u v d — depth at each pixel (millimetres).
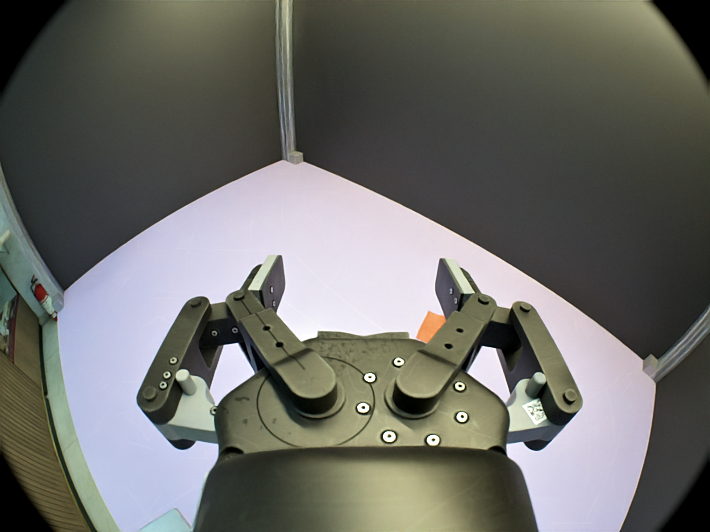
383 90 601
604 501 209
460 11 351
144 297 516
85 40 209
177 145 641
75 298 484
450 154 591
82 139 381
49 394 828
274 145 921
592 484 247
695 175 173
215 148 749
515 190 526
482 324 88
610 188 358
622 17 124
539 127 410
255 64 667
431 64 480
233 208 755
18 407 407
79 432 262
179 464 295
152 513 215
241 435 57
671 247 281
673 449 155
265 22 580
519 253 597
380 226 709
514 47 339
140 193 619
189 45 470
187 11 385
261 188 834
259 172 915
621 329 449
